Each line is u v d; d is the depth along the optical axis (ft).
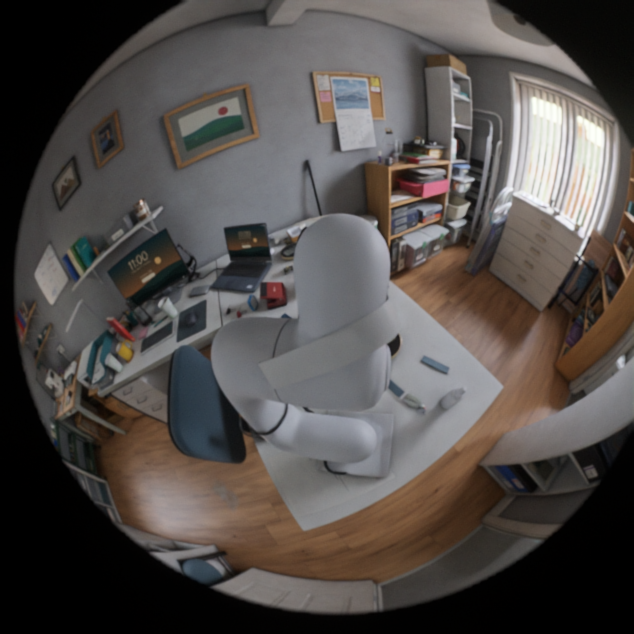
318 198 4.590
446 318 5.008
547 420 1.450
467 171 5.302
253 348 0.473
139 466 1.966
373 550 1.306
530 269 4.330
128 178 1.922
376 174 4.358
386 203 4.608
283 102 2.774
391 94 3.512
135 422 3.041
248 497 2.274
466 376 1.726
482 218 6.103
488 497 1.590
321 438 0.781
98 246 2.027
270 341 0.480
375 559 1.092
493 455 2.115
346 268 0.409
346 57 2.446
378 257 0.432
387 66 2.871
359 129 3.818
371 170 4.430
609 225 1.569
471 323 4.745
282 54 1.952
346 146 3.946
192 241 3.532
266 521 1.870
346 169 4.456
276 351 0.462
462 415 1.450
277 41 1.652
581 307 3.061
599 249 2.212
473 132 4.808
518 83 2.078
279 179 3.835
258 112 2.694
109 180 1.609
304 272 0.438
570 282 3.745
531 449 1.258
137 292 2.649
